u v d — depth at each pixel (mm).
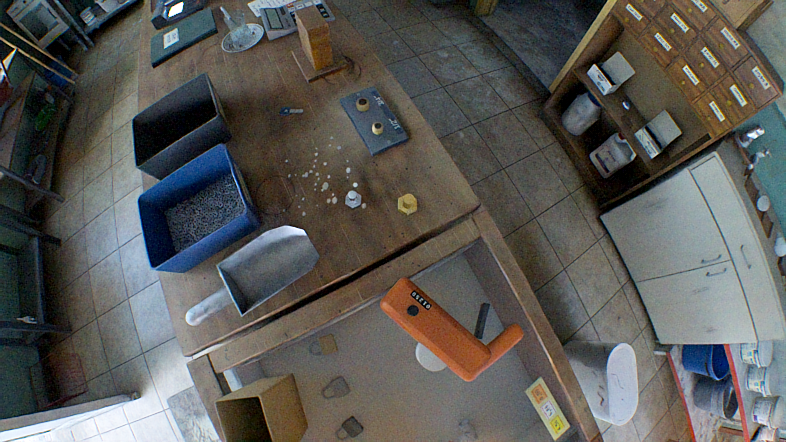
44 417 512
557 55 1951
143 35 657
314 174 520
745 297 688
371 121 545
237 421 300
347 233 491
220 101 551
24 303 880
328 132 548
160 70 601
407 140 544
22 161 1272
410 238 493
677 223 983
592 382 1004
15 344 822
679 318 1088
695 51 635
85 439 964
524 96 1770
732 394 884
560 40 2026
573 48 2010
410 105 575
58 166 1491
